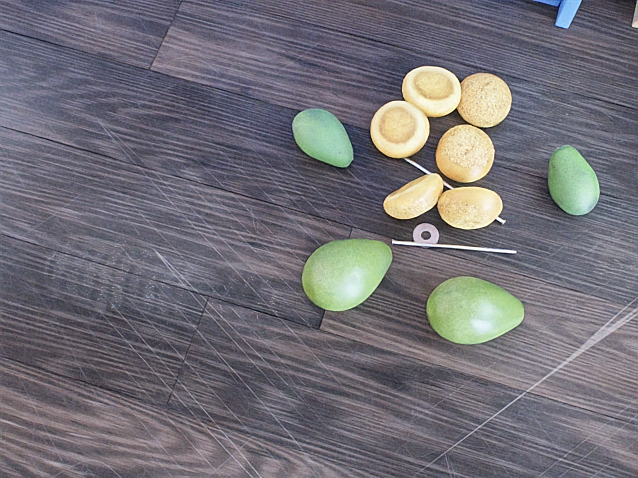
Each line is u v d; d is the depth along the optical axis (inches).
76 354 29.71
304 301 30.71
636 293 31.14
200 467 28.26
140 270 31.04
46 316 30.24
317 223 31.98
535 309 30.80
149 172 32.68
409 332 30.33
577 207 30.89
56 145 33.06
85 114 33.65
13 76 34.29
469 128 32.42
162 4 35.93
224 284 30.90
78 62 34.64
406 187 31.50
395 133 32.16
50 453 28.32
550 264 31.53
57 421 28.76
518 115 34.12
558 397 29.51
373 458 28.51
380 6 36.16
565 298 31.00
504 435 28.93
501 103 32.96
